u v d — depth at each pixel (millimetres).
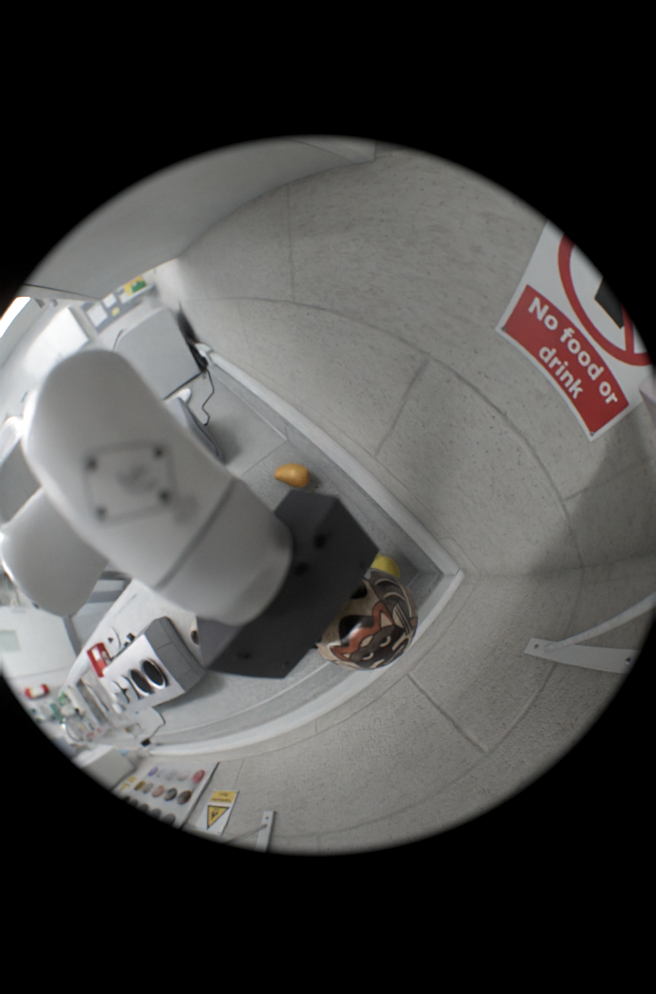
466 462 183
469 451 170
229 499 67
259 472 585
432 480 255
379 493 373
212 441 585
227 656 68
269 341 307
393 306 115
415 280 76
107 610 708
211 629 80
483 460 159
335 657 142
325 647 148
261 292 197
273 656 85
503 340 63
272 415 571
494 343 72
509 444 119
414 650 249
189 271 206
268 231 73
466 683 107
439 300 79
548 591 95
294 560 87
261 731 186
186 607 57
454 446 185
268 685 356
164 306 622
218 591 58
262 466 593
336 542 103
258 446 620
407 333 131
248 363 458
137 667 223
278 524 95
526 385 71
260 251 112
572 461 57
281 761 95
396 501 368
